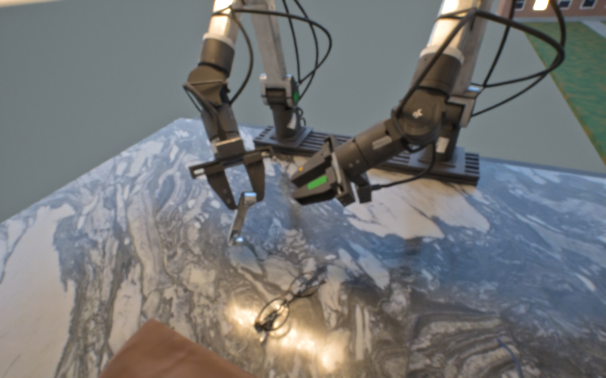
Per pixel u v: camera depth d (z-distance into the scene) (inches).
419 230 22.28
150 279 20.63
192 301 18.98
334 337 16.45
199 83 17.69
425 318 16.90
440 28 14.74
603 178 25.52
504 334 15.86
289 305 18.21
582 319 16.16
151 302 19.16
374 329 16.63
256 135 37.13
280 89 29.42
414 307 17.47
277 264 20.79
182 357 15.89
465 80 21.37
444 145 25.35
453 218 22.99
